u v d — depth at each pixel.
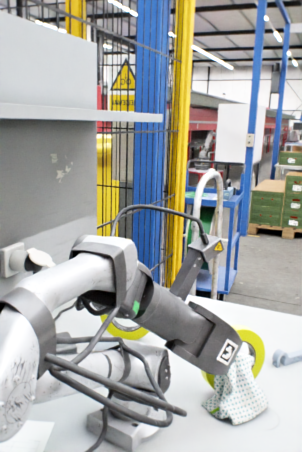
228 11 18.258
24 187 0.956
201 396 0.765
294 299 3.617
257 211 5.597
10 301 0.364
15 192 0.930
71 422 0.690
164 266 2.305
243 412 0.701
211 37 24.016
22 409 0.344
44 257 0.909
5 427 0.325
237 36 23.513
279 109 7.650
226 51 28.590
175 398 0.758
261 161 16.789
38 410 0.716
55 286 0.410
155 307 0.596
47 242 1.060
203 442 0.656
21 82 0.908
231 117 7.005
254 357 0.776
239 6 16.652
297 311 3.387
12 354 0.336
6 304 0.370
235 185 10.129
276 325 1.044
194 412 0.723
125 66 2.183
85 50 1.118
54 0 17.330
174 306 0.619
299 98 34.269
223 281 3.621
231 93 36.337
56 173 1.061
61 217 1.104
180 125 2.063
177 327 0.622
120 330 0.944
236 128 7.008
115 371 0.560
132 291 0.572
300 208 5.382
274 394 0.778
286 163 7.284
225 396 0.703
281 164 7.316
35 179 0.988
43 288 0.395
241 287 3.840
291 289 3.834
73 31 2.211
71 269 0.447
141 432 0.648
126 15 18.466
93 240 0.531
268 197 5.508
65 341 0.450
